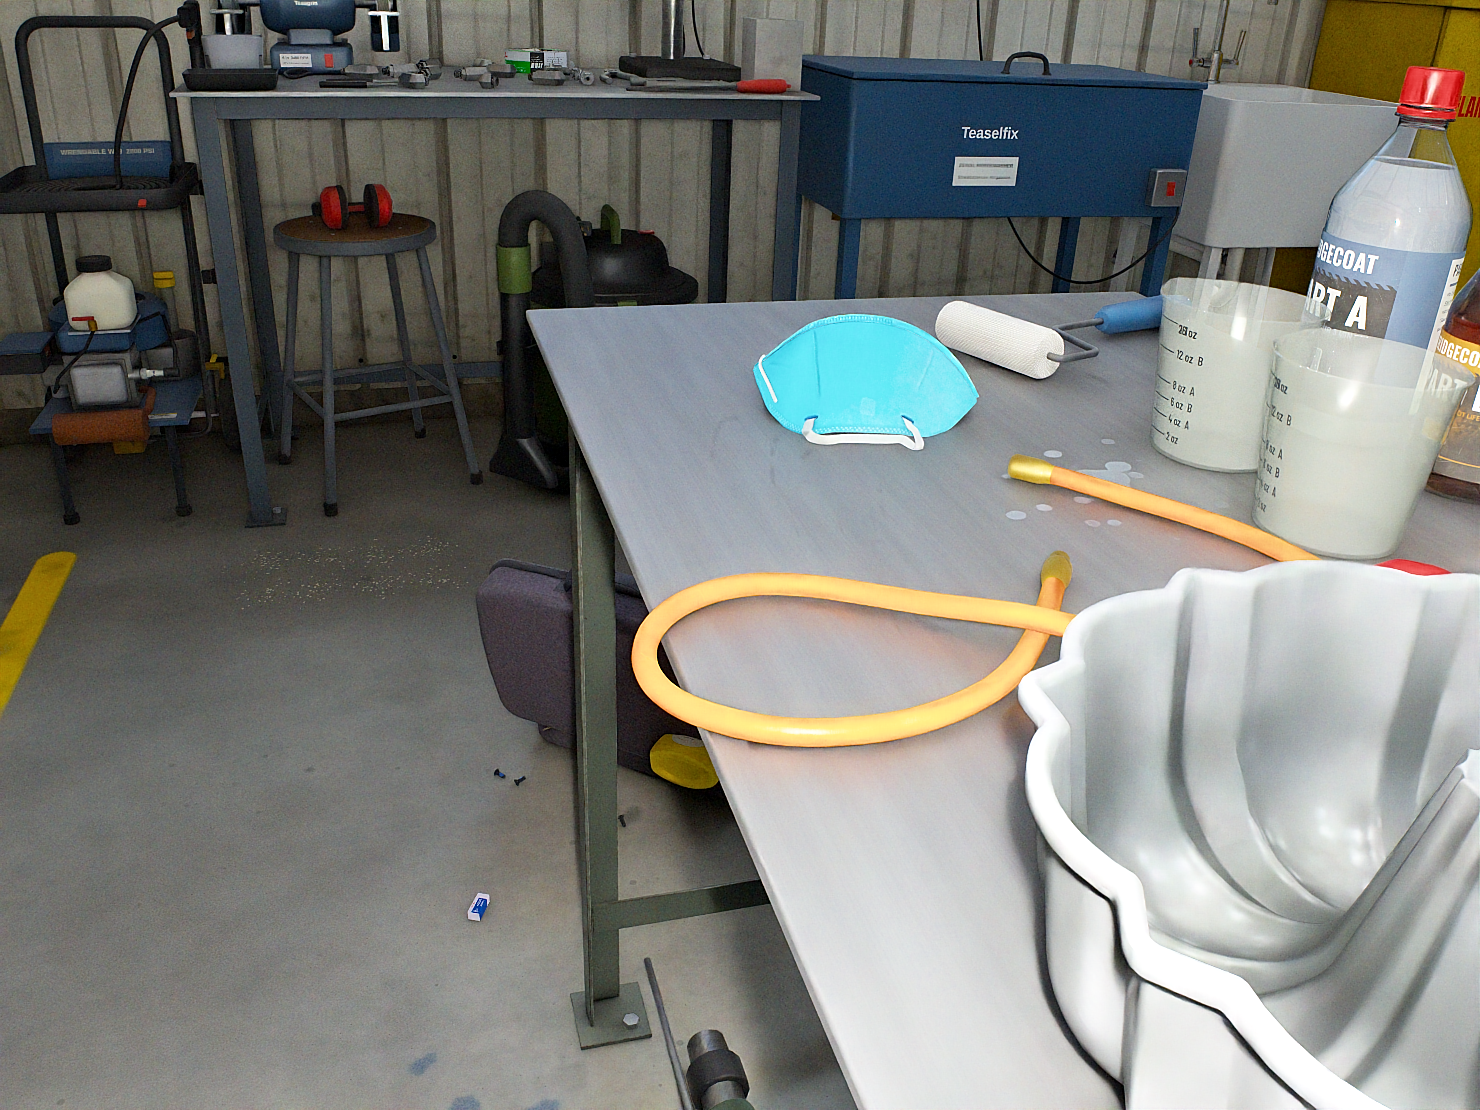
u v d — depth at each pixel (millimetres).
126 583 2178
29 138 2490
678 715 466
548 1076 1251
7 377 2688
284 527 2417
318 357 2866
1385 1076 295
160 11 2455
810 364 782
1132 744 388
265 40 2538
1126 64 3097
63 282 2559
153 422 2347
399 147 2707
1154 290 2785
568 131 2794
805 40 2849
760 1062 1280
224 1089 1214
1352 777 411
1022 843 410
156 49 2486
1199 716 405
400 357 2922
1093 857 260
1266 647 401
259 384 2856
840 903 380
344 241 2311
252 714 1822
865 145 2430
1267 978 340
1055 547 626
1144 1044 250
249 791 1655
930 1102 313
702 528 629
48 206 2195
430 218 2795
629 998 1345
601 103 2250
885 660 516
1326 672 409
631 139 2860
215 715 1815
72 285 2177
